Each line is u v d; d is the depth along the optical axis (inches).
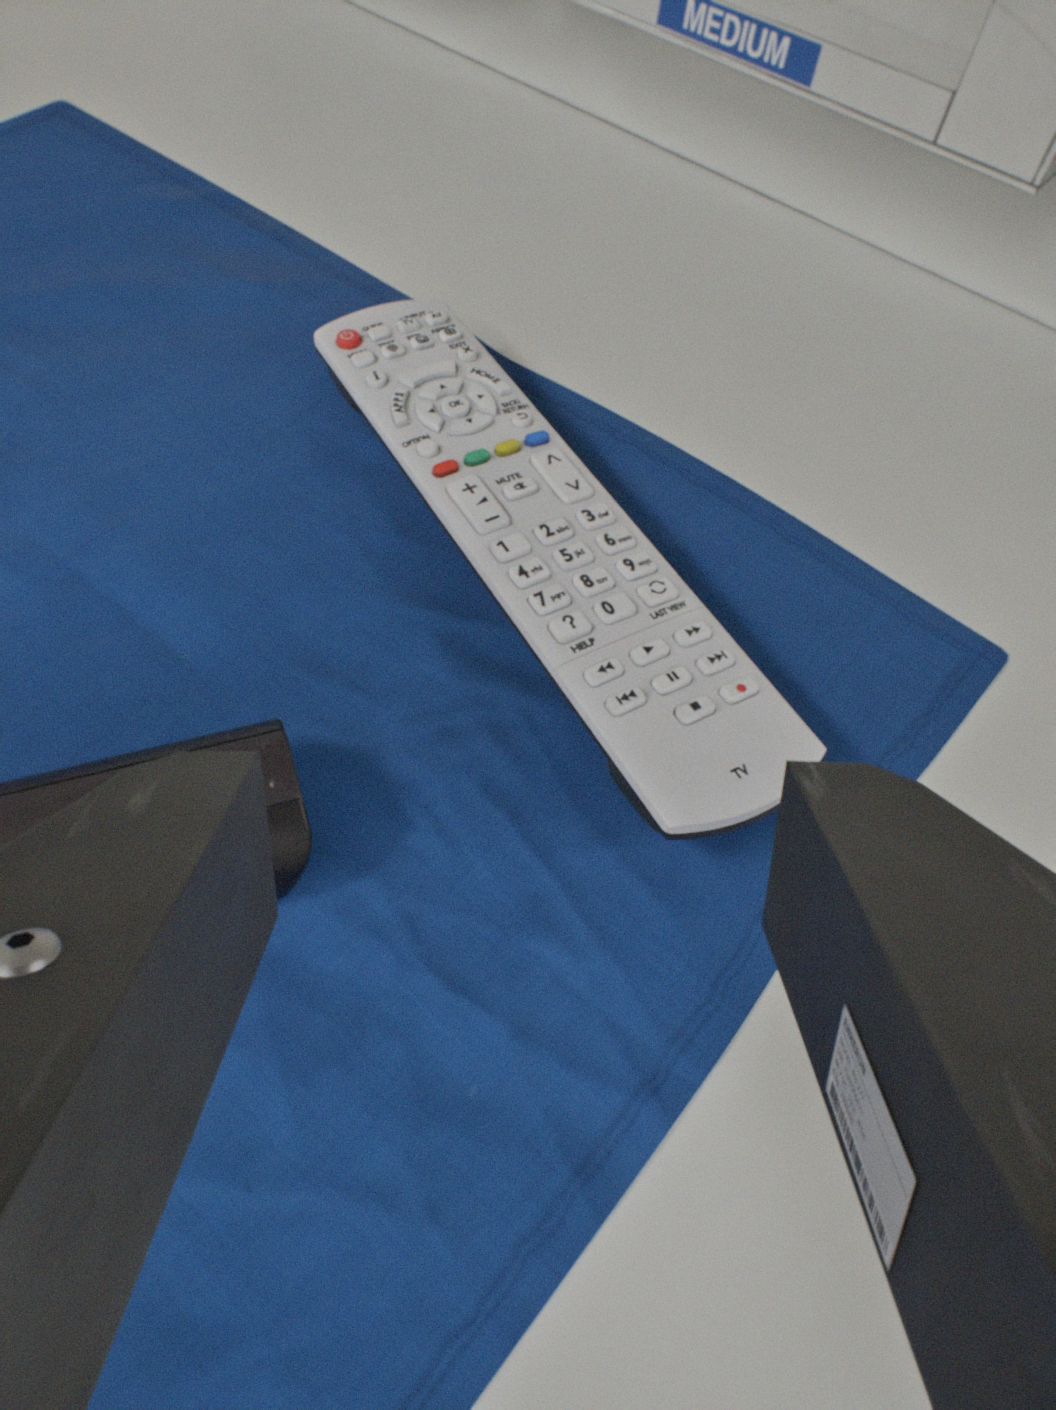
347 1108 8.86
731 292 16.65
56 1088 2.83
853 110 14.00
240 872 4.50
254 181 17.52
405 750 11.00
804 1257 8.48
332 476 13.40
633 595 11.21
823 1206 8.72
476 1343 7.93
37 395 13.89
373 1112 8.86
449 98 19.79
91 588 11.96
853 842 4.09
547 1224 8.45
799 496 13.92
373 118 19.11
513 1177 8.64
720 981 9.77
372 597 12.25
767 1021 9.63
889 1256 3.32
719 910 10.21
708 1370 7.97
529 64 19.90
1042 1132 2.72
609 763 10.32
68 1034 3.02
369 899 9.99
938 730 11.73
